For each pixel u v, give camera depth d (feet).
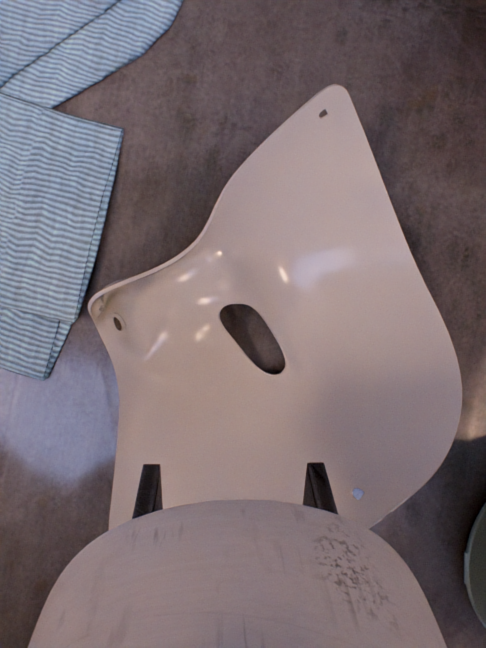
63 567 0.730
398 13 0.728
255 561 0.263
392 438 0.642
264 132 0.725
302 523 0.295
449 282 0.741
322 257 0.713
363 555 0.288
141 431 0.690
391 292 0.699
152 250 0.723
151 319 0.699
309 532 0.289
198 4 0.716
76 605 0.264
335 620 0.241
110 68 0.706
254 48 0.721
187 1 0.716
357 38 0.726
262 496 0.668
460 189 0.738
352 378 0.690
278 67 0.723
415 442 0.631
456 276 0.741
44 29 0.686
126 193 0.719
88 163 0.702
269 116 0.724
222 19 0.718
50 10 0.686
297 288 0.722
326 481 0.394
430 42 0.731
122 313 0.711
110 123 0.716
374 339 0.693
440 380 0.644
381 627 0.248
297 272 0.717
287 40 0.722
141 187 0.720
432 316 0.672
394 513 0.747
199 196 0.724
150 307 0.699
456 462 0.749
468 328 0.744
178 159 0.721
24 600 0.729
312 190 0.669
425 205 0.737
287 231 0.695
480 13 0.732
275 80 0.723
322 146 0.633
